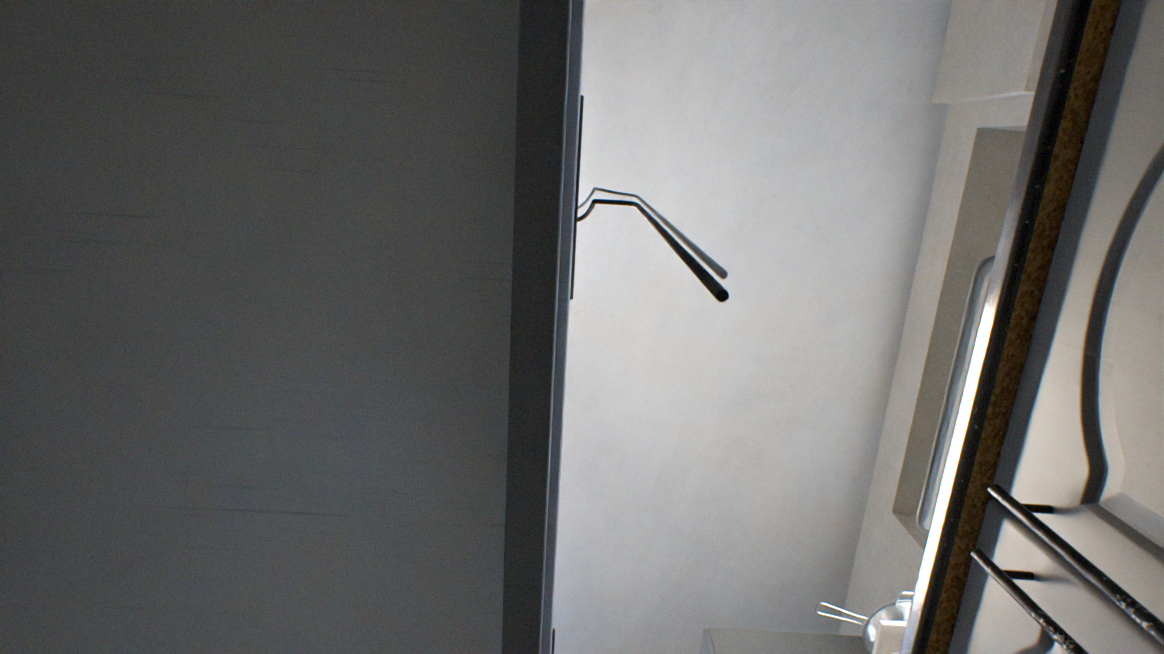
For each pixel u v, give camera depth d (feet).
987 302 2.284
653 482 8.124
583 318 7.560
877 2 6.341
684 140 7.014
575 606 8.618
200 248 1.845
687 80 6.842
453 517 2.081
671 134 6.994
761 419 7.699
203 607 2.167
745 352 7.566
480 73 1.724
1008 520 2.257
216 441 2.006
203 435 2.000
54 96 1.734
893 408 6.997
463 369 1.947
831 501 7.611
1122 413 1.823
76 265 1.856
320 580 2.142
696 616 8.593
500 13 1.685
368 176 1.794
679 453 8.001
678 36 6.721
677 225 7.269
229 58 1.711
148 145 1.769
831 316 7.156
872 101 6.552
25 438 1.999
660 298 7.496
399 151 1.776
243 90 1.732
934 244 6.409
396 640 2.207
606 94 6.870
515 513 1.944
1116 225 1.883
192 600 2.160
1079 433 1.967
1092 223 1.971
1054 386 2.081
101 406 1.972
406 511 2.075
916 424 6.615
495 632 2.201
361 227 1.831
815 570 7.886
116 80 1.724
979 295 2.382
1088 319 1.964
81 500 2.058
